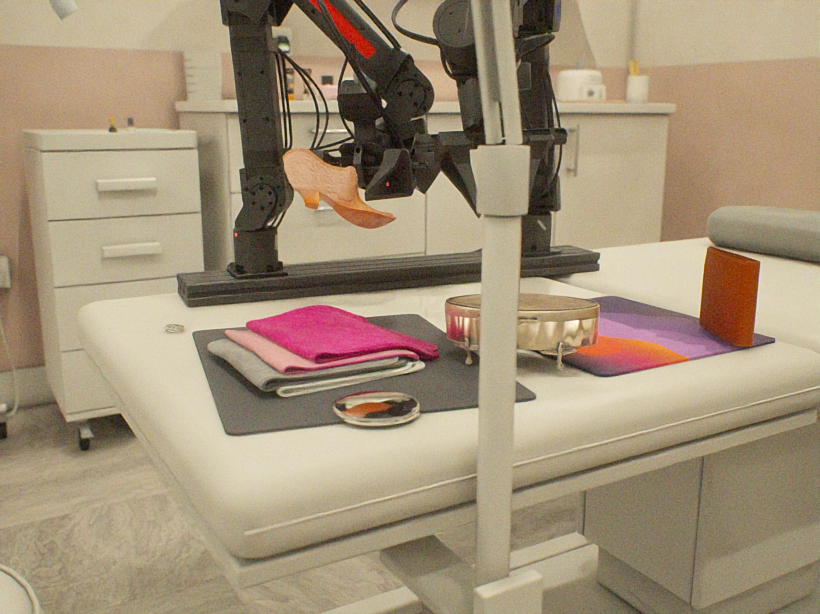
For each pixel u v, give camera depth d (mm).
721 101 3076
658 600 1321
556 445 721
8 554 1676
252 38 1075
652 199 2967
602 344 919
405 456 651
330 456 633
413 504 657
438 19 859
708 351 893
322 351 783
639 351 893
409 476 649
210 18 2561
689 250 1563
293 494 602
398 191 1029
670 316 1045
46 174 1995
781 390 868
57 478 2022
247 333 883
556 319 804
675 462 824
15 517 1829
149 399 784
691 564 1219
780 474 1251
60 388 2168
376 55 1073
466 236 2594
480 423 644
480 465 649
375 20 1046
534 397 751
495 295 612
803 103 2793
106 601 1517
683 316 1046
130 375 855
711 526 1191
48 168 1994
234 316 1053
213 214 2351
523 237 1319
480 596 641
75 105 2417
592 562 1520
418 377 804
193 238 2204
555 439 721
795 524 1298
